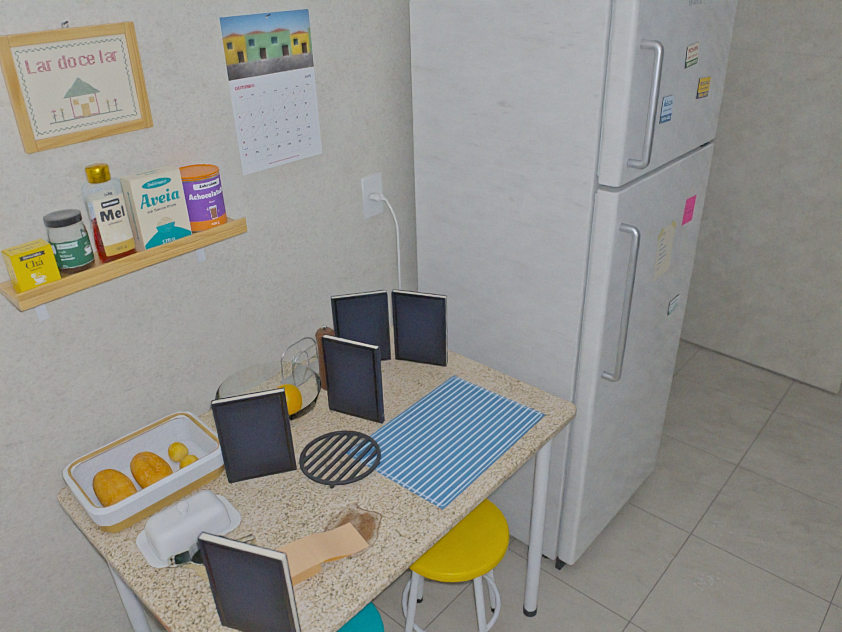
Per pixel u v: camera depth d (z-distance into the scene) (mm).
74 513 1341
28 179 1189
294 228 1696
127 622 1669
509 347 1868
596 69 1391
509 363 1891
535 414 1598
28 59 1119
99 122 1244
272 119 1538
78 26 1172
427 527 1291
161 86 1323
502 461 1455
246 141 1504
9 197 1173
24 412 1312
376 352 1488
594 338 1658
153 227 1294
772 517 2278
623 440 2032
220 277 1572
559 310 1700
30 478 1361
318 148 1665
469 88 1629
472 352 1978
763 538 2196
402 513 1326
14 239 1202
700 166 1818
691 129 1687
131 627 1683
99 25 1183
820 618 1915
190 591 1167
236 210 1549
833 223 2655
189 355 1572
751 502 2345
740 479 2452
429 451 1489
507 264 1760
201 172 1369
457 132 1706
